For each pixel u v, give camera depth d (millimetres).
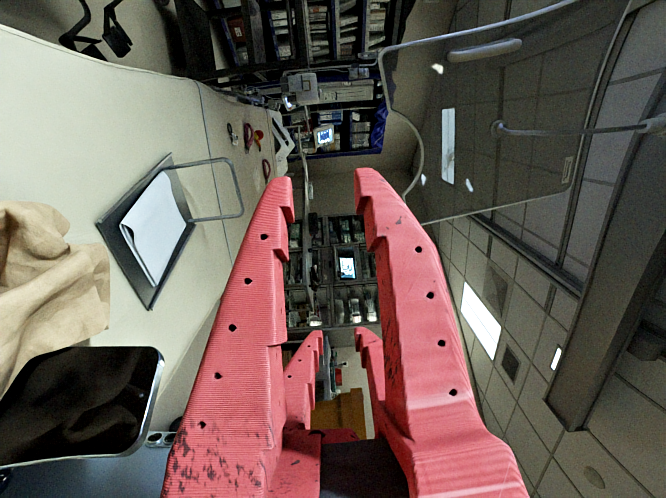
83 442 154
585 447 2018
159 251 435
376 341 135
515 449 2920
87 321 205
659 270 1298
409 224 66
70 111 283
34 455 152
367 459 63
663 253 1259
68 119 280
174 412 1802
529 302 2690
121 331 345
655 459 1608
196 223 602
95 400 170
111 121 345
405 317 60
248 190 1028
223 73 2032
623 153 1595
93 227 312
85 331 202
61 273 176
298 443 74
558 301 2259
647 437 1622
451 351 58
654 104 1200
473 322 4055
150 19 1785
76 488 186
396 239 65
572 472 2157
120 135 363
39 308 172
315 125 5189
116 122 354
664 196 1190
